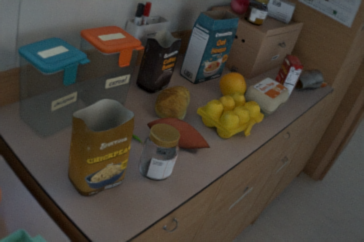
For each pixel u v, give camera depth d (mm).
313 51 1470
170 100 934
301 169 2291
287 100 1150
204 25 1048
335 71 1434
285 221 2010
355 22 1315
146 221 654
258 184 1340
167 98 937
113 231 614
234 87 1067
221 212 1117
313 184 2366
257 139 979
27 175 681
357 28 1318
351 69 1710
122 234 614
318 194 2290
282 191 2227
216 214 1079
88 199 657
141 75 1006
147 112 945
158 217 670
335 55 1413
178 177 776
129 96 984
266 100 1047
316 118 1591
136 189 714
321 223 2063
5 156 741
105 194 680
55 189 651
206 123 948
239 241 1807
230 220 1322
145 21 1019
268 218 1999
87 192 649
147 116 930
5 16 688
